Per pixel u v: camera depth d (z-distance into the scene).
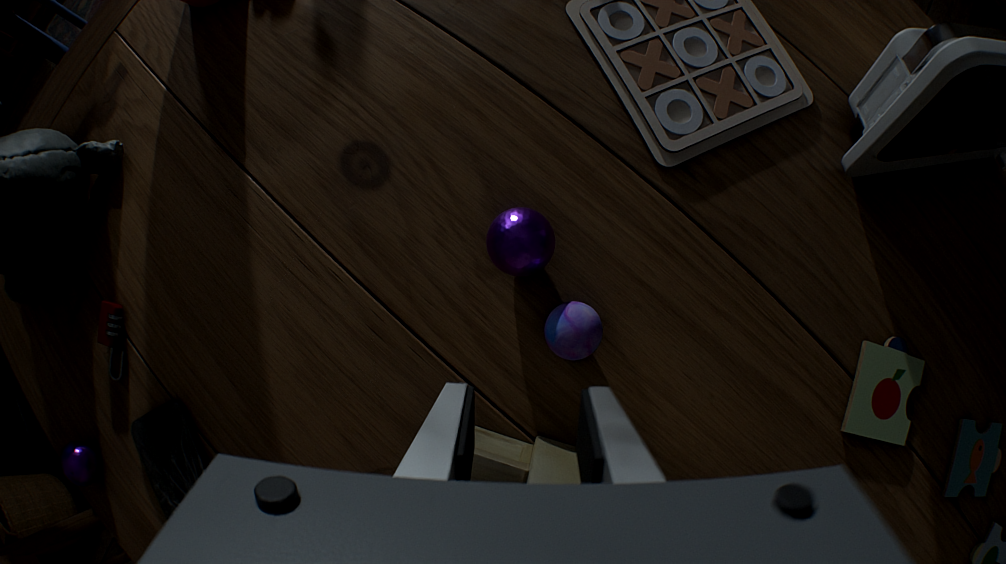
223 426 0.377
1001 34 0.199
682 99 0.358
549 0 0.379
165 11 0.417
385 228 0.377
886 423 0.327
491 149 0.374
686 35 0.361
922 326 0.335
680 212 0.360
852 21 0.356
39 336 0.405
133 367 0.389
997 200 0.332
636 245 0.361
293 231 0.382
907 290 0.338
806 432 0.340
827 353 0.343
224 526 0.058
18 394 1.234
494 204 0.371
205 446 0.378
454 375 0.365
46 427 0.398
